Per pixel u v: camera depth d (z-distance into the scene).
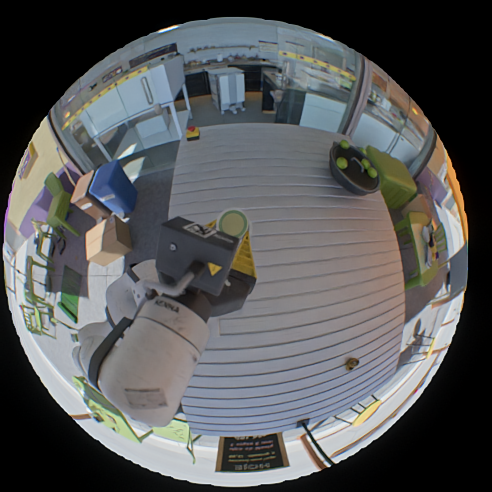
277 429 0.456
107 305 0.359
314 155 0.830
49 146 0.577
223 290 0.215
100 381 0.084
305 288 0.647
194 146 0.867
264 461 0.432
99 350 0.112
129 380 0.090
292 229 0.712
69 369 1.170
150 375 0.103
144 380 0.097
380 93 1.402
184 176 0.806
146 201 1.848
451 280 0.552
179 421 0.826
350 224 0.712
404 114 1.490
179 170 0.819
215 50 1.529
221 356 0.588
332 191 0.761
